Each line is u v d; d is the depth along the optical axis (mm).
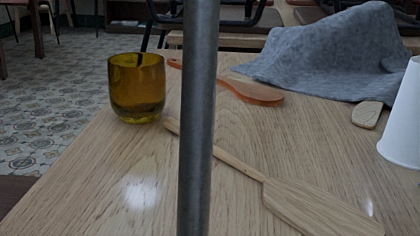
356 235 348
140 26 4519
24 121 2356
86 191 408
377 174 448
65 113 2474
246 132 541
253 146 504
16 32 4439
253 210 384
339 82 728
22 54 3705
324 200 391
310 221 362
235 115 593
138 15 4757
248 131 544
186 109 260
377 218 376
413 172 453
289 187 409
